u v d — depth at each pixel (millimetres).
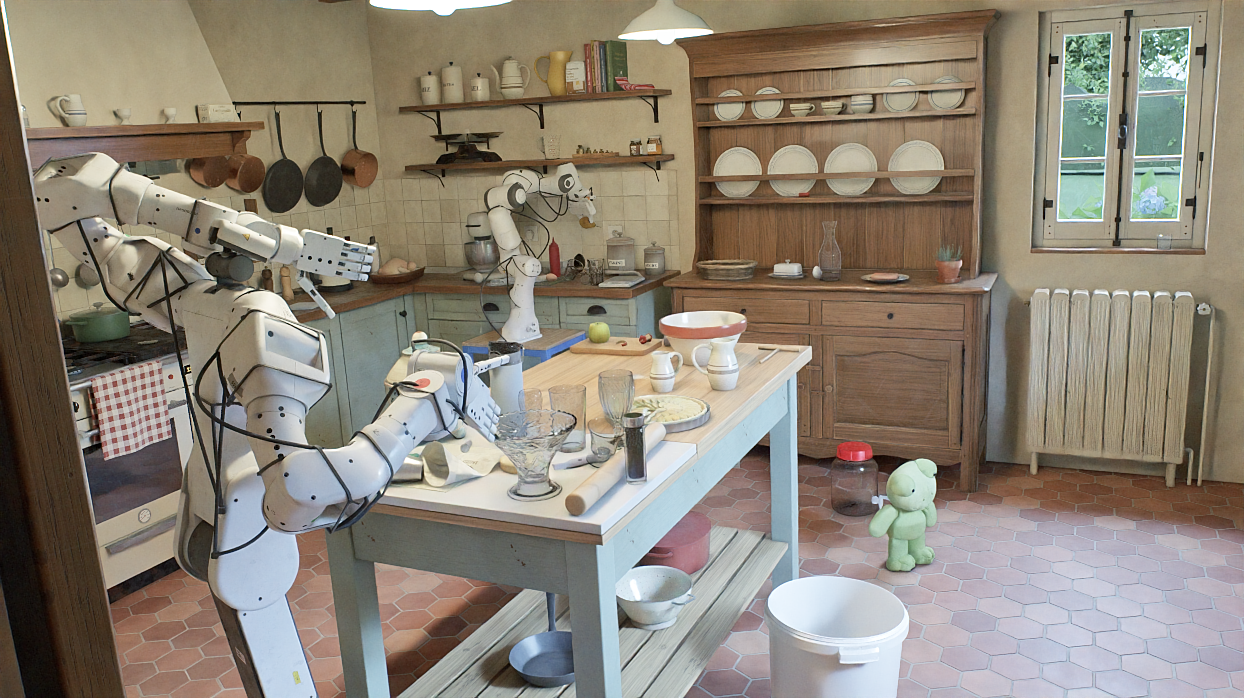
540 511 2010
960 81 4401
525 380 3073
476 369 1867
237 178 4732
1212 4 4038
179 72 3998
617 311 4774
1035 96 4323
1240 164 4045
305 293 5092
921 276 4490
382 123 5803
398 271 5290
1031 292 4500
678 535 3186
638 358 3284
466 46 5454
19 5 3430
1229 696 2773
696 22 3001
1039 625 3218
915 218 4628
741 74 4825
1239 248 4113
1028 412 4487
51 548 391
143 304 1849
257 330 1537
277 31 5073
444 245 5795
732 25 4808
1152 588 3418
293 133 5212
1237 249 4117
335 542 2314
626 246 5096
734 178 4778
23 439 378
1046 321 4367
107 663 414
